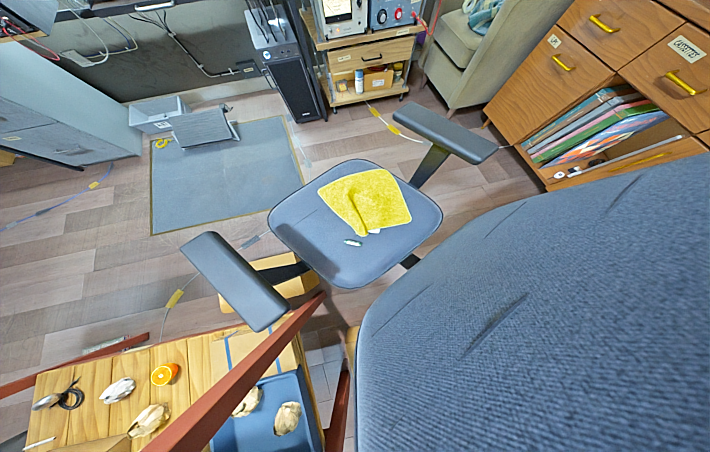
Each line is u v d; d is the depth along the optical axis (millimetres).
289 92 933
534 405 70
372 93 1100
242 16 905
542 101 730
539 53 685
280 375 465
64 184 1092
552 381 73
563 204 171
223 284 248
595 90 599
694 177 108
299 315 523
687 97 450
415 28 796
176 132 1080
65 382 530
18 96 738
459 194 979
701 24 405
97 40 874
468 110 1158
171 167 1103
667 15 437
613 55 530
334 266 429
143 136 1188
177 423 202
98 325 839
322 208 478
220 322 825
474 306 133
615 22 507
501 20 607
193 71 1087
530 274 128
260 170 1073
